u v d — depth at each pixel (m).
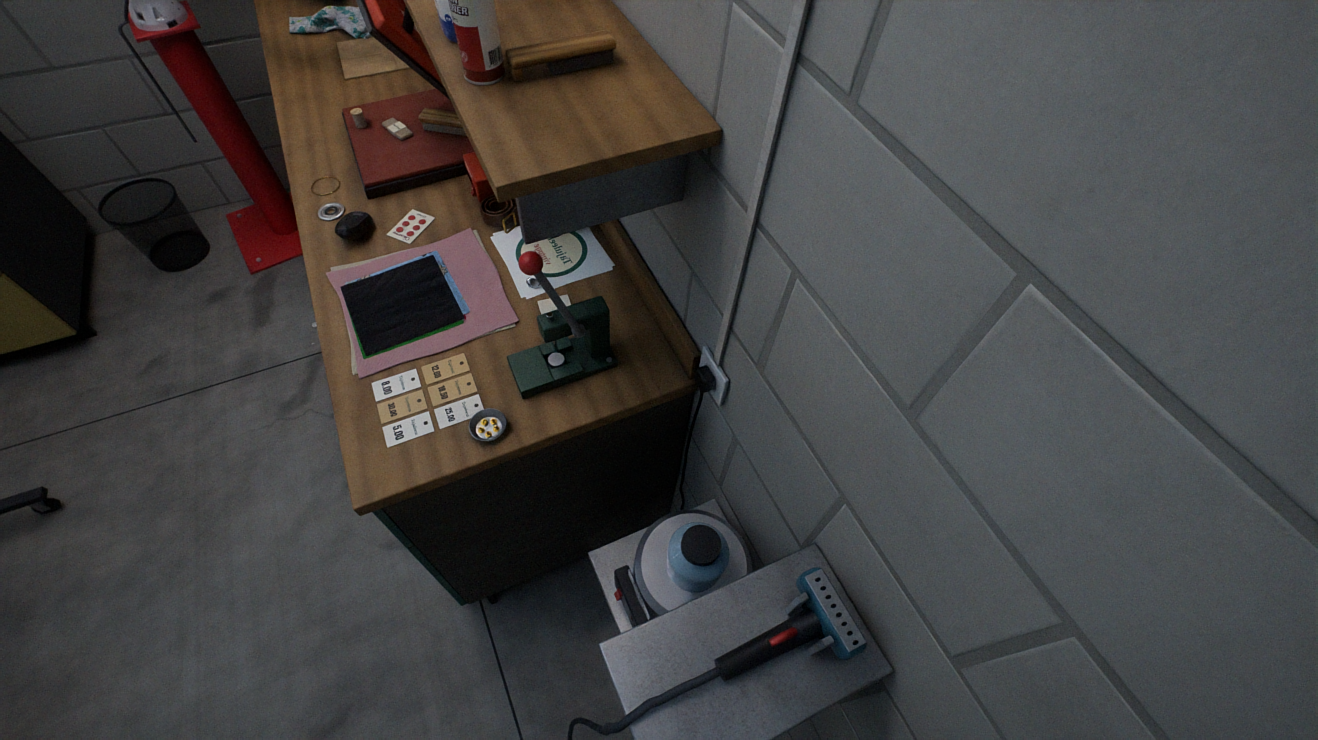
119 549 1.848
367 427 1.108
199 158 2.515
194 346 2.276
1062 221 0.409
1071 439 0.460
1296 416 0.328
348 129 1.535
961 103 0.450
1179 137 0.333
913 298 0.569
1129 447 0.420
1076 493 0.472
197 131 2.433
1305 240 0.300
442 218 1.420
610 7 0.953
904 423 0.644
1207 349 0.355
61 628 1.722
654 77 0.844
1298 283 0.308
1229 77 0.306
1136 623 0.461
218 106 2.113
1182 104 0.327
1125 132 0.356
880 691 0.911
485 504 1.240
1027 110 0.406
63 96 2.170
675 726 0.793
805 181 0.663
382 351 1.199
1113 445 0.430
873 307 0.628
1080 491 0.468
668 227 1.079
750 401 1.001
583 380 1.179
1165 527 0.415
